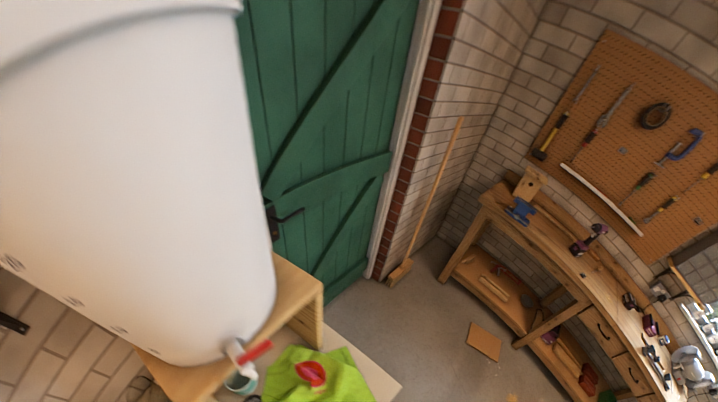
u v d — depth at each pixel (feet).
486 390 5.197
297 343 2.205
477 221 3.637
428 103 1.566
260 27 0.517
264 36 0.577
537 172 2.520
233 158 0.424
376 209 3.765
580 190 2.278
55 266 0.311
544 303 4.934
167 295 0.617
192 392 1.151
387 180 3.037
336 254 4.108
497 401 5.139
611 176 1.653
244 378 2.093
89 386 1.439
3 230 0.172
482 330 5.531
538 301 5.105
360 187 2.898
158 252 0.466
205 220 0.498
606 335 2.880
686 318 1.860
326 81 1.077
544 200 3.036
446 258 6.137
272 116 1.206
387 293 5.739
